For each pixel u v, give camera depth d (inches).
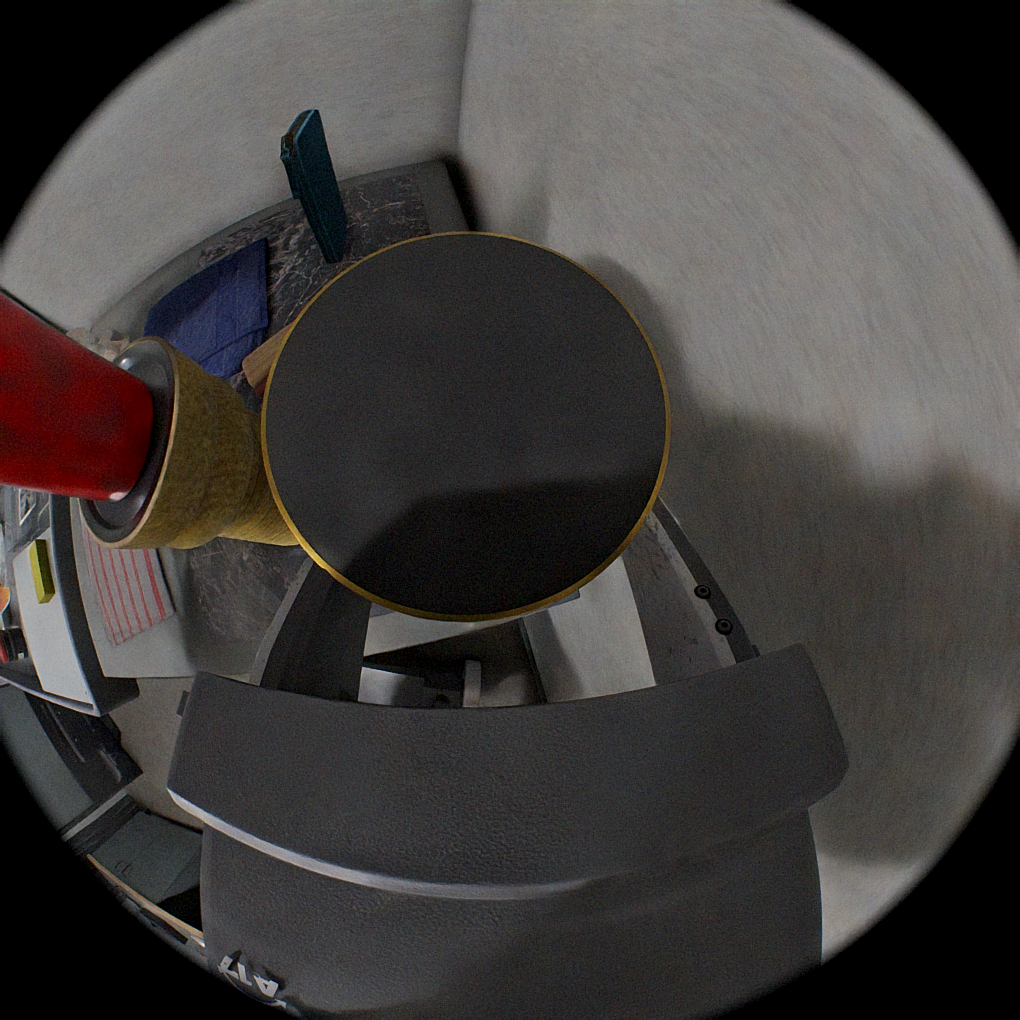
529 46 3.91
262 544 11.45
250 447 6.20
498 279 3.34
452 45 6.17
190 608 10.64
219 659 10.63
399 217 13.47
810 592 3.76
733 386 4.59
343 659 2.78
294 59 3.94
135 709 33.74
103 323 10.33
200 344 11.10
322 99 7.28
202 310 11.20
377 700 36.71
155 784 30.57
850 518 2.96
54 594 7.79
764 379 3.93
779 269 2.92
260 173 10.09
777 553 4.41
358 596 3.36
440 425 3.11
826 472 3.26
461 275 3.29
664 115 2.91
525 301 3.34
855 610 2.90
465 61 7.30
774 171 2.09
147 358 3.85
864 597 2.76
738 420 4.70
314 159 7.26
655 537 3.04
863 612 2.76
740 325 4.00
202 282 11.20
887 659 2.24
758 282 3.35
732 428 4.88
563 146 5.80
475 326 3.25
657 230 4.72
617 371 3.39
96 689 8.16
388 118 10.20
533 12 2.56
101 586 9.25
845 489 2.99
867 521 2.69
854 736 2.50
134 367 3.81
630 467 3.31
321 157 7.79
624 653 11.95
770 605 4.66
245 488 6.22
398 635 11.94
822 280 2.39
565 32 2.70
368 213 13.30
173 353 3.80
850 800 2.04
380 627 11.88
